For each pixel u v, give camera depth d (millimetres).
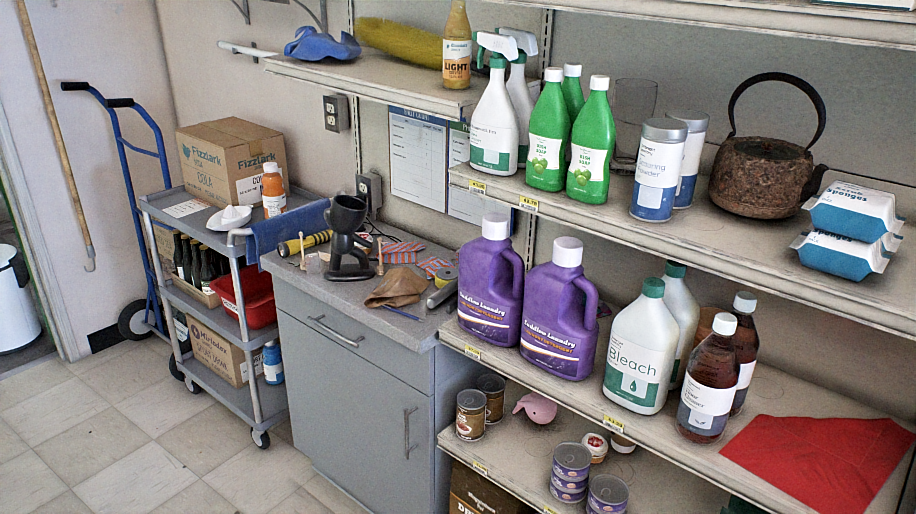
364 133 2005
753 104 1243
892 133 1114
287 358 2034
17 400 2635
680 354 1270
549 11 1445
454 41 1353
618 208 1177
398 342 1565
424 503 1802
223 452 2404
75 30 2463
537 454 1604
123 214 2829
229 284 2321
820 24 837
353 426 1911
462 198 1799
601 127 1123
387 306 1619
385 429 1800
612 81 1414
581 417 1726
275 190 2119
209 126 2323
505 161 1291
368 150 2020
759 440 1193
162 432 2489
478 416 1607
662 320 1173
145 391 2699
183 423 2535
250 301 2386
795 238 1079
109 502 2192
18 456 2367
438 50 1558
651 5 968
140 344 2989
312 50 1596
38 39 2380
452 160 1775
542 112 1186
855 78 1121
